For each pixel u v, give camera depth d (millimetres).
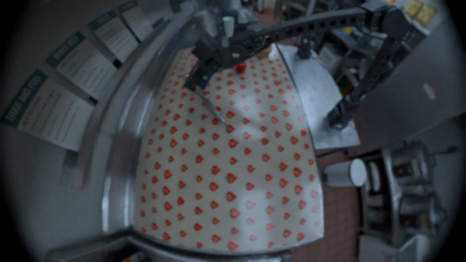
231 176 325
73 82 124
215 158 351
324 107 544
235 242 234
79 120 149
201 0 967
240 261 196
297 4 1720
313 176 308
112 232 163
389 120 493
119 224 202
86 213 120
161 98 470
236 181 318
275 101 439
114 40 227
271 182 312
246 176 324
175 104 449
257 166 336
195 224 259
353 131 469
